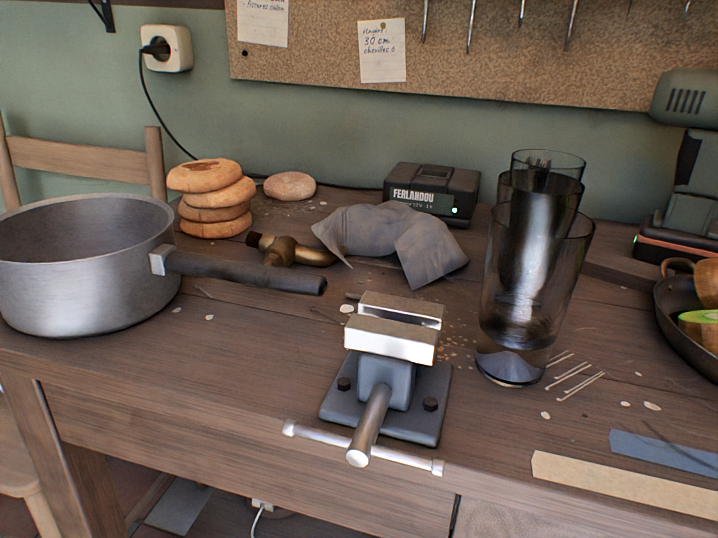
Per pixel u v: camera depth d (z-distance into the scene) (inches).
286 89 31.90
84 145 35.58
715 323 16.11
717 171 21.89
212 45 31.99
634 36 24.86
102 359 16.57
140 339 17.61
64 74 36.20
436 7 26.81
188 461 18.64
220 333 18.10
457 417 14.79
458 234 26.82
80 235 21.59
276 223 27.27
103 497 23.84
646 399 15.78
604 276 22.61
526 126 28.76
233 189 24.37
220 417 15.16
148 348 17.18
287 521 37.11
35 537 43.52
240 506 38.07
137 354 16.87
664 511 12.23
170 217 19.42
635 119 27.01
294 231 26.40
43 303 16.38
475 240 26.20
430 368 16.09
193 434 17.79
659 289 19.83
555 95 27.07
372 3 27.63
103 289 16.76
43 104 37.95
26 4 34.52
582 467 13.30
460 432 14.27
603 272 22.57
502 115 28.86
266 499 18.29
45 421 19.91
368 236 23.47
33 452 21.33
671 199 23.23
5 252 18.97
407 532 16.80
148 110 35.53
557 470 13.18
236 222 25.51
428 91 28.88
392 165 32.15
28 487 27.41
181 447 18.36
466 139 30.06
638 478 13.04
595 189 29.23
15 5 34.80
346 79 29.92
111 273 16.71
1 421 31.33
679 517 12.09
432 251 21.22
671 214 23.47
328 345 17.69
